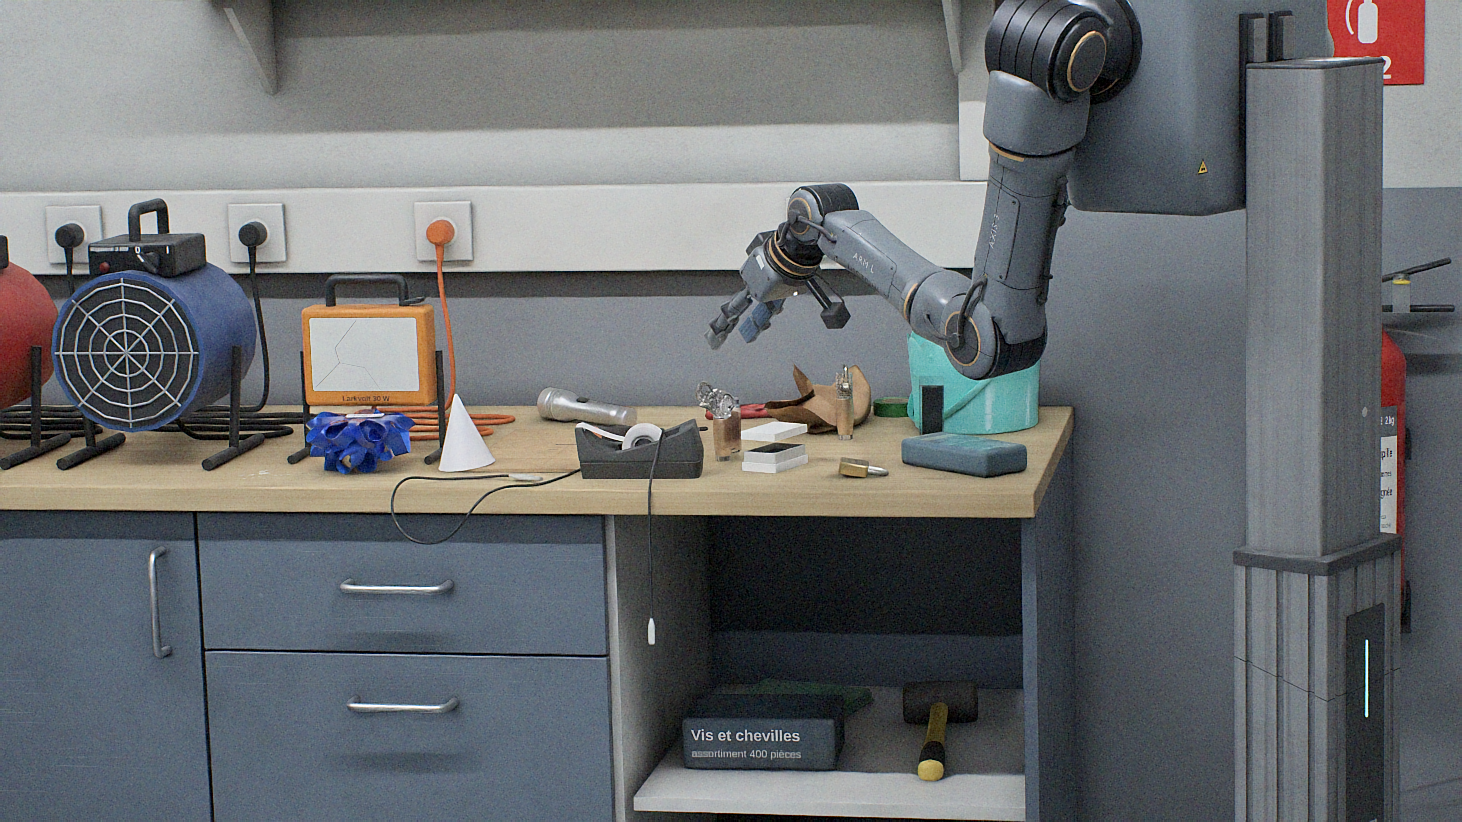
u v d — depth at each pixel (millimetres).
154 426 3886
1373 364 3133
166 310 3854
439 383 3924
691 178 4242
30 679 3881
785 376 4261
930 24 4143
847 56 4171
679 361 4287
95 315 3873
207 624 3822
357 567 3771
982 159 4129
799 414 4005
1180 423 4166
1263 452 3106
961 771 3856
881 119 4177
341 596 3781
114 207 4368
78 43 4380
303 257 4326
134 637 3844
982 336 3135
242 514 3788
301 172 4349
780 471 3753
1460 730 4163
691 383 4289
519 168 4286
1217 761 4235
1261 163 3059
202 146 4371
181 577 3818
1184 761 4243
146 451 4044
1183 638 4215
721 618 4325
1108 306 4158
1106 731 4258
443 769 3794
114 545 3828
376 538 3760
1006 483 3632
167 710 3852
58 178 4421
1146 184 3078
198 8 4337
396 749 3801
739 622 4321
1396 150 4053
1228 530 4178
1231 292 4123
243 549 3796
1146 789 4261
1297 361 3065
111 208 4369
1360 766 3146
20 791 3910
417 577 3758
